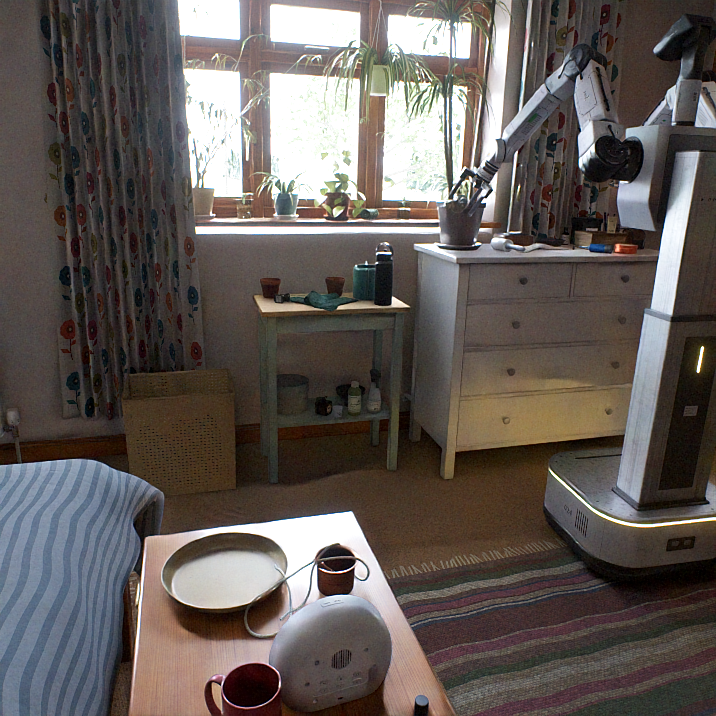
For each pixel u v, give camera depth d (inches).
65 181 91.60
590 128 71.66
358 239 111.09
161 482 95.23
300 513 92.16
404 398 122.41
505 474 106.02
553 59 107.65
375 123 113.37
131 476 60.18
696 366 71.17
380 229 120.46
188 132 94.60
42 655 34.63
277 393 101.32
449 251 99.46
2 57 89.18
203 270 105.26
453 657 64.96
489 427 103.28
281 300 97.34
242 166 109.94
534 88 107.95
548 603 73.64
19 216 95.46
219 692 36.70
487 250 102.29
